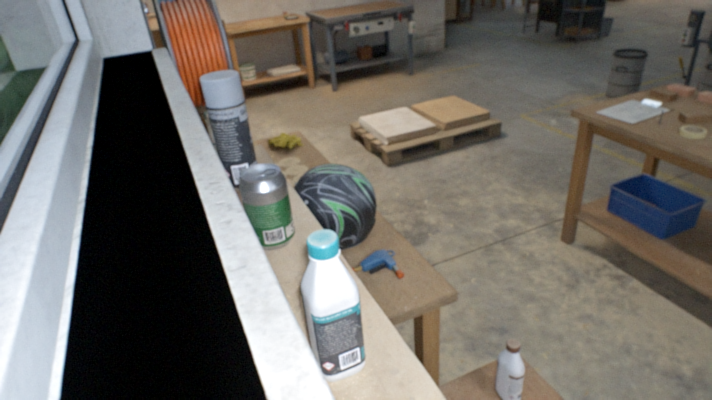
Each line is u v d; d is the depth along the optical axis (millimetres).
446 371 2211
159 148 588
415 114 4549
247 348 292
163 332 310
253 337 299
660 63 6056
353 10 6057
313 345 479
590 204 2940
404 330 2453
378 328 543
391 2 6378
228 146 821
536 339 2333
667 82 5414
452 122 4337
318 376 270
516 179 3737
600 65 6186
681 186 3454
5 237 332
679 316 2388
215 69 1210
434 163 4095
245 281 349
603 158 3928
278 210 659
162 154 571
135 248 398
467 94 5603
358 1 6630
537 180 3697
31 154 459
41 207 367
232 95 786
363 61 6463
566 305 2515
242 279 351
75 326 321
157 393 268
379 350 515
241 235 403
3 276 292
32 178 416
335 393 472
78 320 326
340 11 6067
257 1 6098
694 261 2407
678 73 5658
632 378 2100
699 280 2286
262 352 288
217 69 1212
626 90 5002
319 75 6845
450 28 8996
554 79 5834
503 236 3095
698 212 2599
